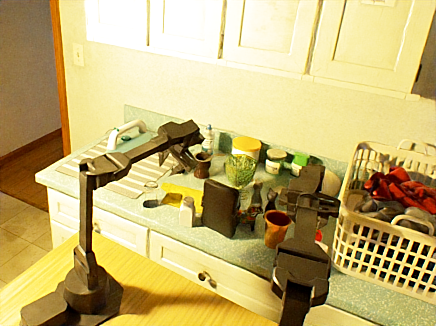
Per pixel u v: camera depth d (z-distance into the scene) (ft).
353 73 3.948
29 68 11.281
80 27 6.815
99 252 4.665
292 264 2.540
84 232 3.689
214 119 6.140
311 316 4.067
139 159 3.732
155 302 4.070
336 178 4.959
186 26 4.663
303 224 2.851
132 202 4.910
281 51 4.239
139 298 4.107
